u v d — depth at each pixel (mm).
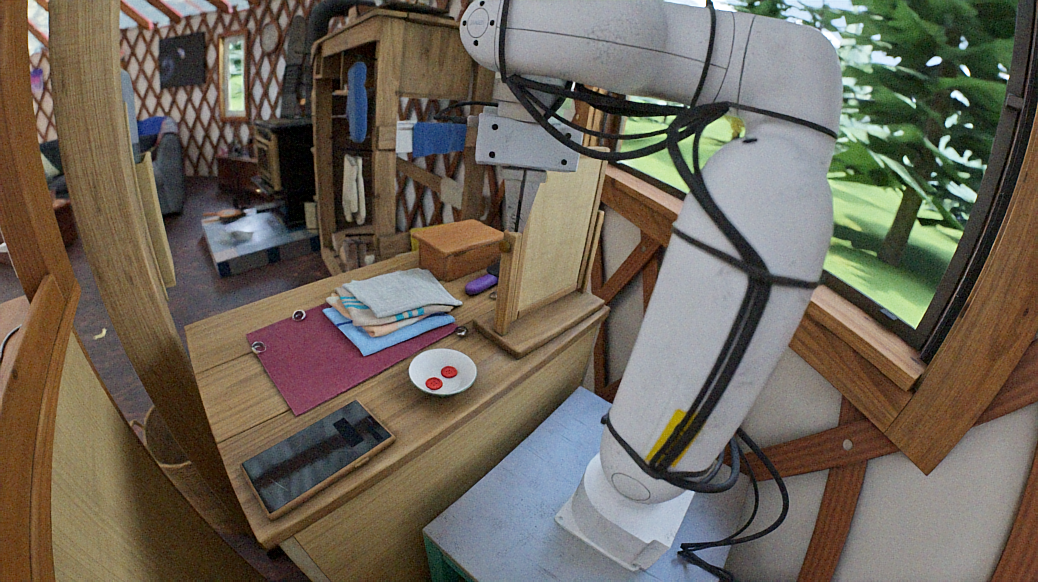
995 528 140
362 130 1114
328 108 1949
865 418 328
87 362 294
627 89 249
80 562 113
